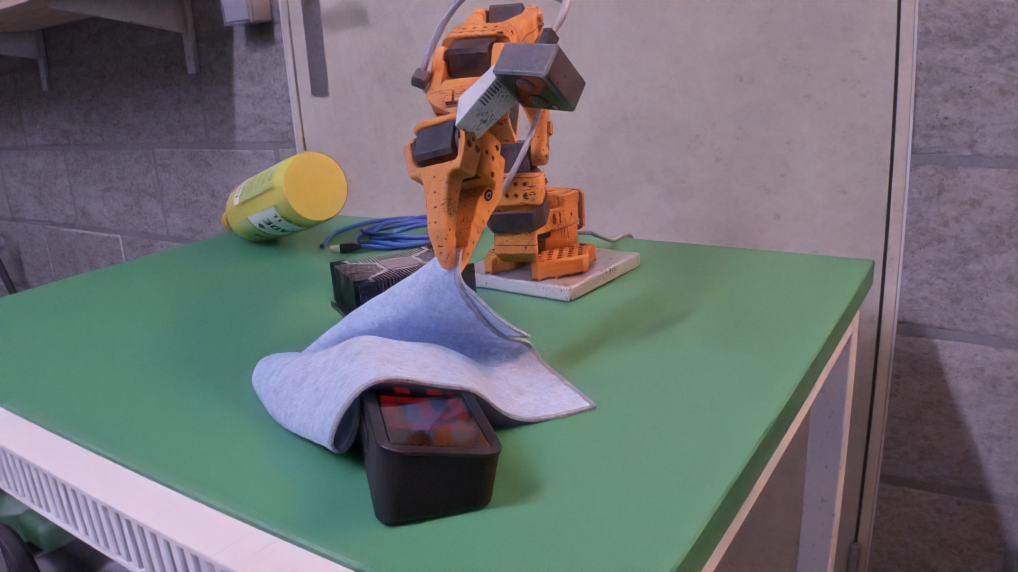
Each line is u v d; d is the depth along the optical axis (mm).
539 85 466
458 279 496
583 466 425
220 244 1032
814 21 835
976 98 768
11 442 490
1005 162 771
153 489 427
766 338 590
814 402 811
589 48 990
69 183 1810
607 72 987
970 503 889
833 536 846
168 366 605
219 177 1474
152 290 828
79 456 469
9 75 1840
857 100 835
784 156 897
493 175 520
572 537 362
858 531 978
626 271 781
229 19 1267
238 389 553
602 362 565
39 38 1690
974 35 752
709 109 929
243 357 616
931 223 829
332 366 476
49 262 1987
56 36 1668
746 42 882
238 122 1399
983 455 865
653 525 367
